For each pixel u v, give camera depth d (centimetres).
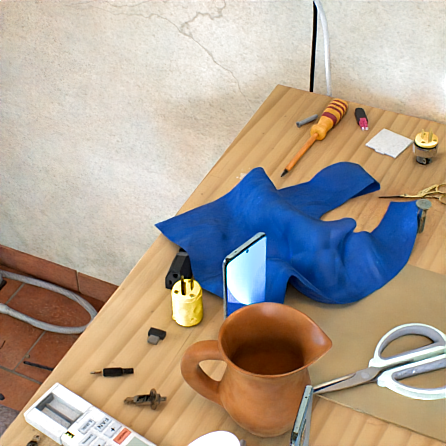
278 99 149.2
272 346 99.5
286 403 92.4
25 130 198.1
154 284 117.2
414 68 144.0
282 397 91.8
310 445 97.9
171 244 123.0
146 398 102.0
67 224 212.6
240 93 163.6
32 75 186.0
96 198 201.6
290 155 137.5
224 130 171.0
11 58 185.7
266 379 88.8
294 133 141.8
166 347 109.0
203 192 131.3
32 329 218.4
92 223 208.0
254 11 151.2
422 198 128.8
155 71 169.7
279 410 92.5
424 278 116.3
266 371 101.9
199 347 94.1
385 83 148.2
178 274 114.0
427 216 126.1
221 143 173.5
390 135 140.2
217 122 170.6
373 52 145.6
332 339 108.8
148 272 118.9
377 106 151.8
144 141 183.0
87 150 192.8
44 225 217.1
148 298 115.3
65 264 223.3
